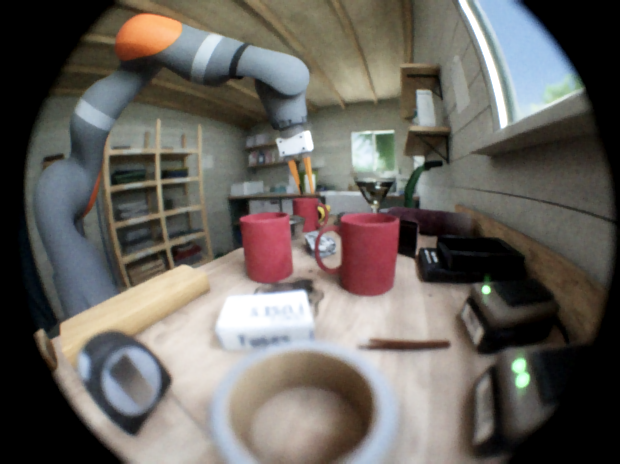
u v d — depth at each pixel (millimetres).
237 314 166
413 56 1104
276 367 103
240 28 874
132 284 1327
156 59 204
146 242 1509
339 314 208
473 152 340
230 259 381
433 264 263
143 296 170
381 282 234
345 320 196
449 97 570
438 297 213
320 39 1117
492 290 134
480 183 419
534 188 180
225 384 74
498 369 64
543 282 133
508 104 235
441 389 92
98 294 250
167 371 97
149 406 60
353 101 2367
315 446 67
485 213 393
